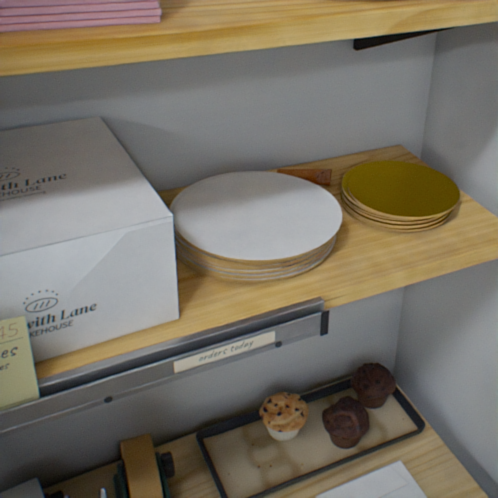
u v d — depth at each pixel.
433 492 1.161
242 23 0.631
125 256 0.708
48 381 0.693
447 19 0.733
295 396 1.229
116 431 1.176
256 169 1.071
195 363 0.755
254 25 0.633
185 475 1.161
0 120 0.864
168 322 0.773
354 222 0.967
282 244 0.840
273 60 1.001
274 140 1.063
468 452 1.275
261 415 1.208
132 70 0.912
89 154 0.813
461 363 1.238
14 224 0.686
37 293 0.679
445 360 1.281
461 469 1.202
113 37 0.580
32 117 0.880
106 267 0.703
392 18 0.700
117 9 0.595
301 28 0.657
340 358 1.363
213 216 0.883
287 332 0.801
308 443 1.222
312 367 1.336
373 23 0.692
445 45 1.103
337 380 1.388
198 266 0.843
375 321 1.363
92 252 0.688
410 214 0.934
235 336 0.779
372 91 1.109
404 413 1.291
